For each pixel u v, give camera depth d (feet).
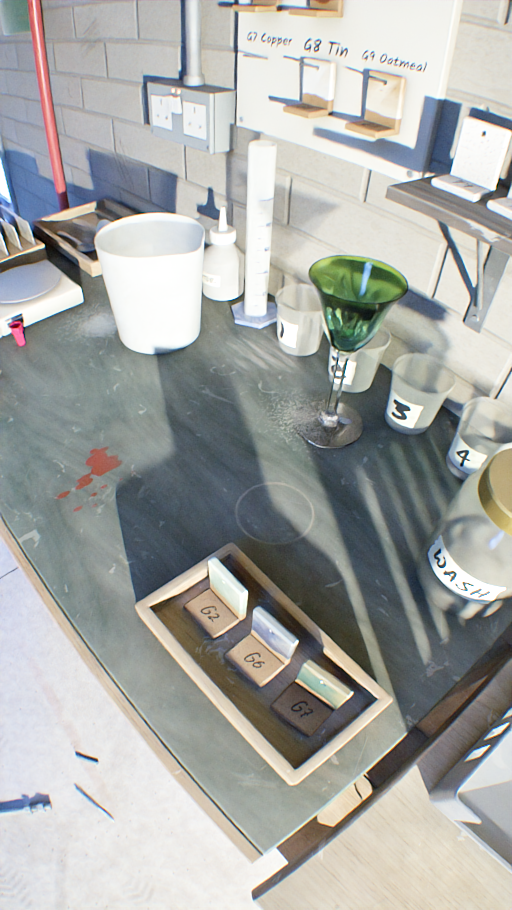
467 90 1.162
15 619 4.092
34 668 3.828
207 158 2.182
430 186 1.186
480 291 1.473
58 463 1.719
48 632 4.038
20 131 3.623
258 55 1.556
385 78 1.257
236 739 1.173
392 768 2.810
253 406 1.914
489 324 1.592
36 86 2.993
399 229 1.654
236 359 2.086
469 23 1.014
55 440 1.785
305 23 1.333
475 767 0.943
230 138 1.939
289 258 2.175
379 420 1.886
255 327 2.232
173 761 1.136
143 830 3.071
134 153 2.598
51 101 2.735
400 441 1.822
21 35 2.730
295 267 2.179
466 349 1.725
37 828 3.008
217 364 2.063
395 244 1.706
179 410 1.892
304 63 1.418
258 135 1.867
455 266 1.569
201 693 1.248
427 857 0.970
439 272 1.632
